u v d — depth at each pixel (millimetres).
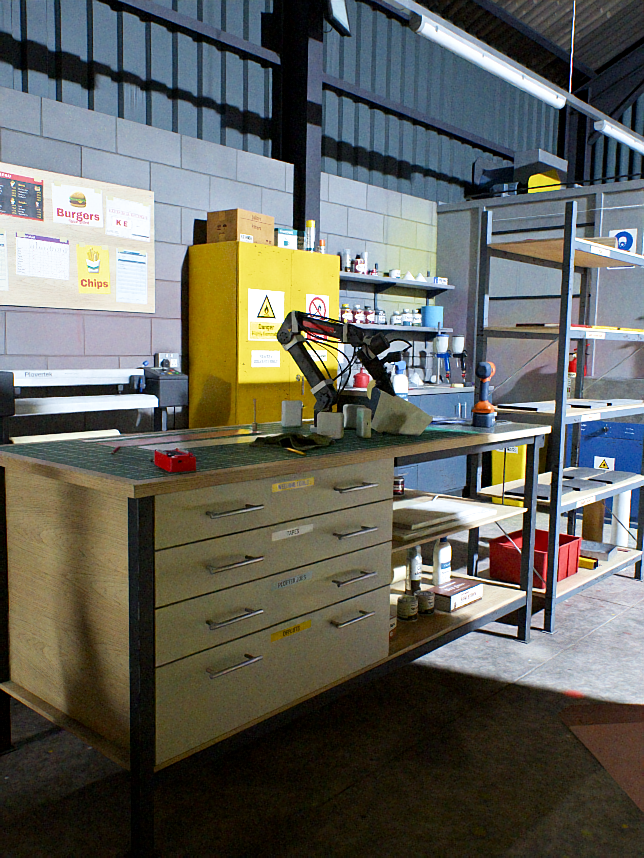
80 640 2001
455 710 2604
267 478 2008
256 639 2031
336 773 2207
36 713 2530
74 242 4200
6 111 3877
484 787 2150
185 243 4768
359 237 5993
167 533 1782
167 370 4348
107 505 1872
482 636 3278
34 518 2116
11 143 3910
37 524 2107
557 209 6027
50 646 2108
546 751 2348
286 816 2001
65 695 2073
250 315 4595
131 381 4181
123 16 4560
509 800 2090
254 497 1980
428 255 6700
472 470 3524
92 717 1989
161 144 4575
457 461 6131
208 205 4874
